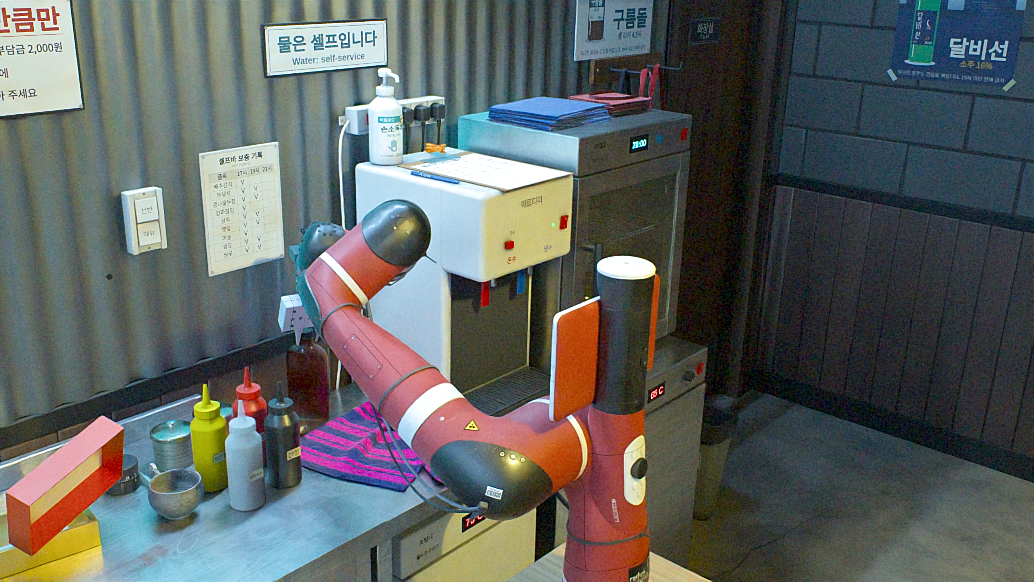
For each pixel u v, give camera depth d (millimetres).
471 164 2190
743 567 3060
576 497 1494
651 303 1383
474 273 2014
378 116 2134
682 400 2613
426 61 2371
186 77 1909
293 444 1810
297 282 1999
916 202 3636
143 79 1849
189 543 1657
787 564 3081
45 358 1824
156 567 1592
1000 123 3384
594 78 2861
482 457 1341
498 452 1345
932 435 3808
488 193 1966
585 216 2253
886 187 3699
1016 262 3457
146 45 1833
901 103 3589
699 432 2738
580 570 1491
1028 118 3323
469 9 2437
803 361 4101
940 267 3635
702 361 2656
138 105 1851
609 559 1470
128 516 1729
